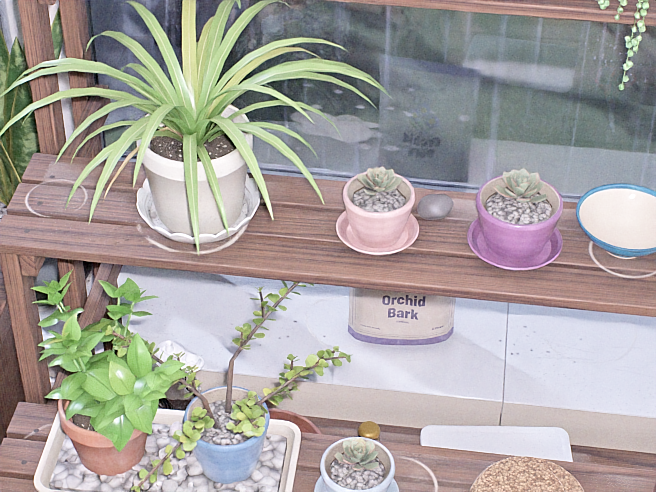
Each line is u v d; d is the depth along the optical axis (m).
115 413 1.418
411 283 1.445
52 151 1.614
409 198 1.473
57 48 1.977
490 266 1.466
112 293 1.476
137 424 1.407
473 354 2.103
